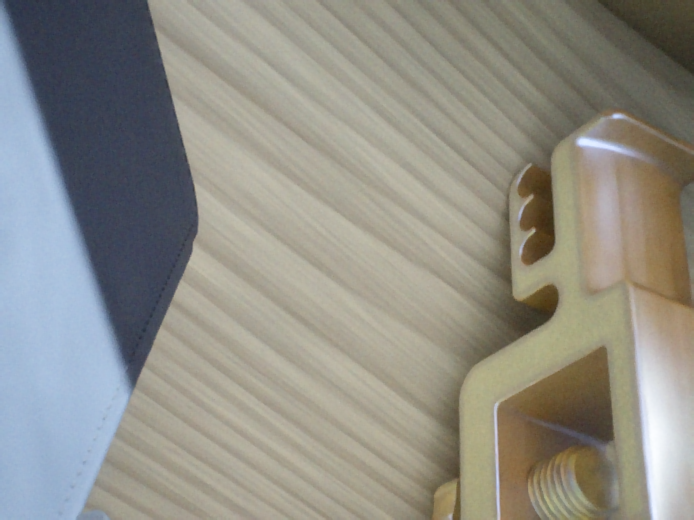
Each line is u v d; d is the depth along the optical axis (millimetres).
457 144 355
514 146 363
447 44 351
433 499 361
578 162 340
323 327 340
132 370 181
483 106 358
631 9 365
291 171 332
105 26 204
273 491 337
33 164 154
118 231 188
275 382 335
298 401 338
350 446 347
